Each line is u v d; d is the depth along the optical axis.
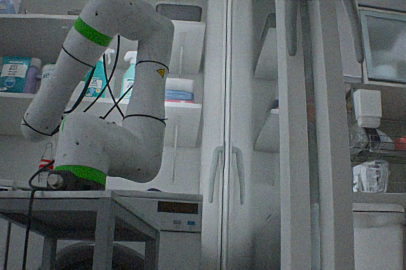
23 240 1.508
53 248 1.363
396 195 1.586
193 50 2.302
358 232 1.367
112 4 1.384
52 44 2.274
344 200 0.888
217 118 2.327
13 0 2.153
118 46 1.609
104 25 1.401
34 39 2.234
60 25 2.131
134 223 1.161
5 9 2.126
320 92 1.006
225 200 2.082
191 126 2.136
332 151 0.922
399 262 1.346
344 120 0.949
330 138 0.932
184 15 2.202
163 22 1.512
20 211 1.089
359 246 1.354
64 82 1.464
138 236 1.316
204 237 2.114
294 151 0.984
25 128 1.501
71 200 1.058
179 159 2.332
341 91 0.972
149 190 1.640
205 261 2.075
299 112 1.017
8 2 2.141
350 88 2.223
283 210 0.989
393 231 1.375
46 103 1.475
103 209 1.032
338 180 0.902
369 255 1.346
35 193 1.082
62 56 1.444
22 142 2.299
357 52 1.044
